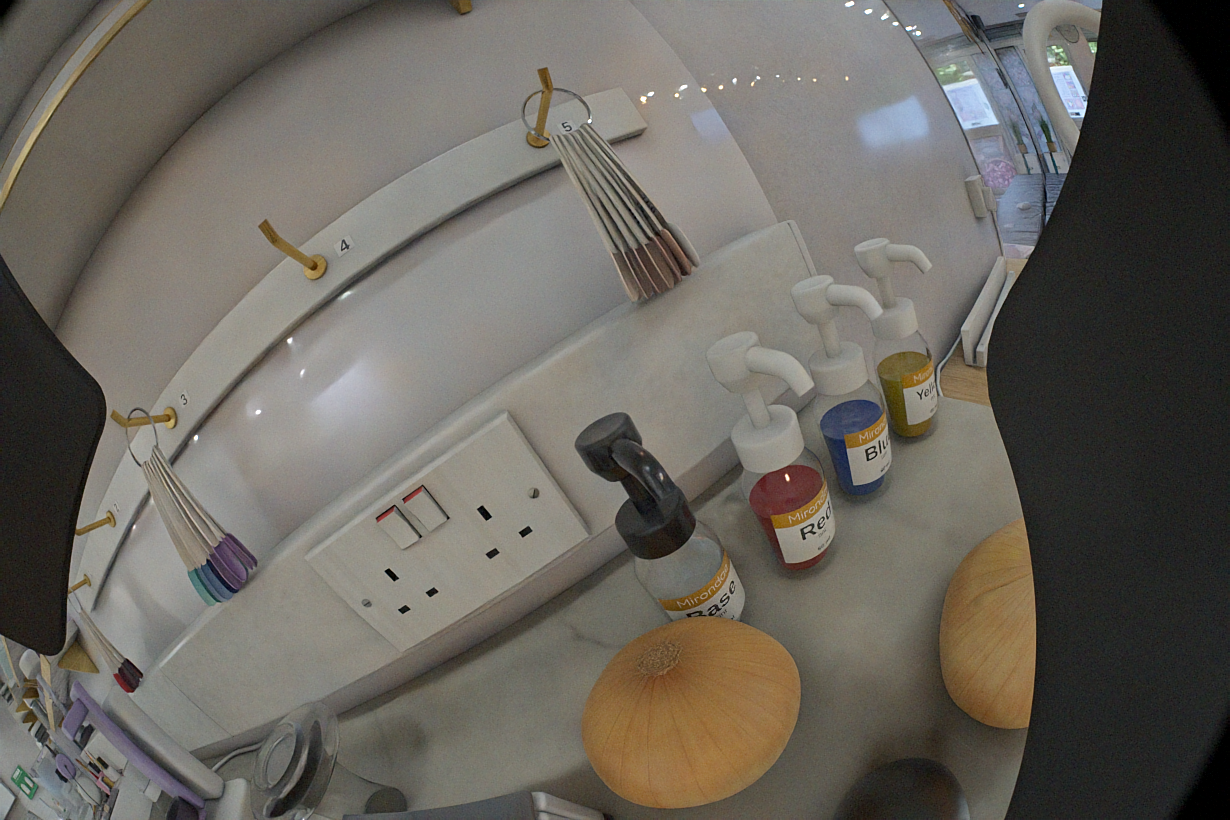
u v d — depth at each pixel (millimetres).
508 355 239
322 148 171
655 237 188
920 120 347
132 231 120
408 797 151
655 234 194
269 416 200
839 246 325
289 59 134
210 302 169
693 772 84
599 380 206
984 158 444
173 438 165
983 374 345
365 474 227
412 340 220
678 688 110
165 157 115
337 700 249
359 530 177
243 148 148
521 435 193
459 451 184
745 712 94
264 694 180
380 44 157
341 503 184
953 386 376
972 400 334
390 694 255
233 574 149
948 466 167
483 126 200
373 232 188
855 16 272
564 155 169
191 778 79
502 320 233
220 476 193
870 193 328
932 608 115
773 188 290
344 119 170
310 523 194
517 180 210
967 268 436
